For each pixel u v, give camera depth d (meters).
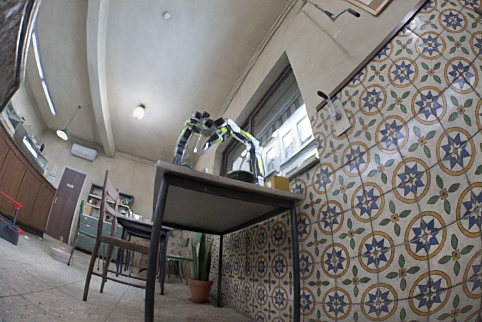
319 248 0.736
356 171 0.684
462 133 0.274
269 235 1.120
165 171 0.653
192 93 3.016
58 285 0.506
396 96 0.549
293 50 1.469
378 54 0.643
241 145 2.957
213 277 1.749
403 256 0.380
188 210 1.067
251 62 2.476
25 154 1.328
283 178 0.947
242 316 0.975
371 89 0.677
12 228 0.537
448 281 0.187
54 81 2.296
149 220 4.168
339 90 0.868
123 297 0.903
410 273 0.328
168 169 0.640
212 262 1.896
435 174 0.360
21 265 0.355
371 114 0.664
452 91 0.306
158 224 0.554
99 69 2.182
